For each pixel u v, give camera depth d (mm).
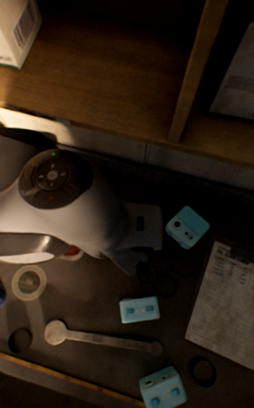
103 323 717
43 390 1424
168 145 323
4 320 721
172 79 352
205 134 322
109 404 655
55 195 239
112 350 695
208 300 732
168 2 351
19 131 335
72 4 390
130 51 370
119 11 380
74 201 241
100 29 386
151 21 380
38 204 240
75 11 399
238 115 319
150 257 779
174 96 342
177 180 797
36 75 356
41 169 253
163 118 330
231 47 263
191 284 752
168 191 851
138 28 386
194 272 763
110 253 364
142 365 683
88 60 365
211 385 650
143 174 824
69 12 398
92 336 682
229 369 679
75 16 395
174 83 350
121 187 857
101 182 266
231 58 254
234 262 768
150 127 326
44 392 1421
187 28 374
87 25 389
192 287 749
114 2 370
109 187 286
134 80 352
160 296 741
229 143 317
